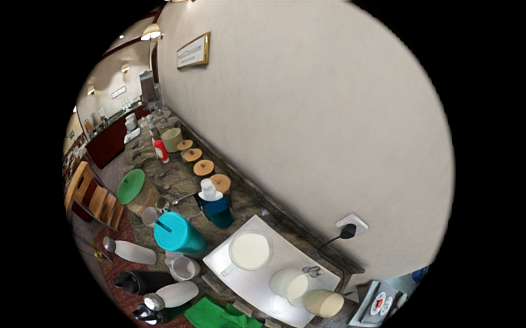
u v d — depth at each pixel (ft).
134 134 2.646
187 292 0.630
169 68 1.941
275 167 1.337
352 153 0.682
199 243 0.938
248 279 0.921
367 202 0.729
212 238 1.370
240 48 0.718
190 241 0.748
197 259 1.144
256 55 0.699
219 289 0.890
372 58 0.227
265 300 0.763
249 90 0.986
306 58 0.512
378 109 0.402
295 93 0.740
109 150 4.422
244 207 1.733
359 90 0.429
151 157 2.104
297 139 0.962
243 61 0.807
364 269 0.891
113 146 4.672
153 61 3.454
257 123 1.167
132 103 5.284
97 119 2.700
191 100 1.903
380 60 0.195
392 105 0.312
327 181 0.955
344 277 1.029
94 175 1.560
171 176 1.883
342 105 0.567
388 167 0.501
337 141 0.727
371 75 0.311
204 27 0.646
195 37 0.836
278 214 1.574
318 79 0.567
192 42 0.877
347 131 0.636
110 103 3.285
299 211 1.444
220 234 1.425
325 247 1.221
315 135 0.829
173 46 1.256
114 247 0.382
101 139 3.335
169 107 3.539
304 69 0.578
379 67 0.234
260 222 1.373
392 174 0.489
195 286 0.855
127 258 0.494
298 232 1.472
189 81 1.596
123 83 3.346
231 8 0.339
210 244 1.313
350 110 0.547
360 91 0.428
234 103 1.217
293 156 1.087
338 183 0.881
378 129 0.464
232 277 0.914
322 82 0.564
